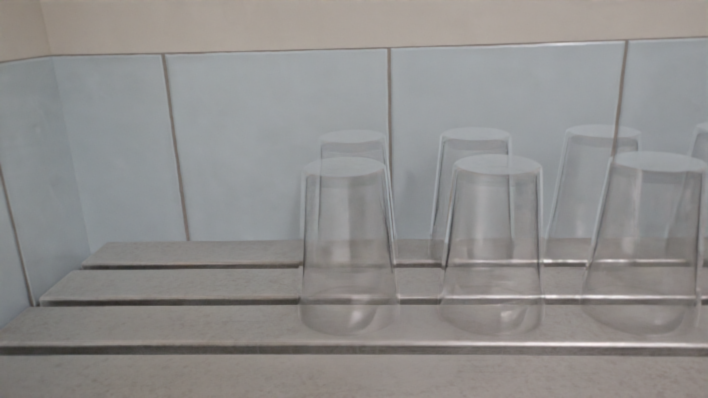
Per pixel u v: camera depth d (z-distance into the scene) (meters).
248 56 0.509
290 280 0.457
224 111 0.526
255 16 0.498
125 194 0.557
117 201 0.560
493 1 0.485
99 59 0.517
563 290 0.428
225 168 0.544
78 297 0.442
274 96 0.520
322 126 0.526
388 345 0.369
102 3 0.501
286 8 0.495
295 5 0.494
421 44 0.499
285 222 0.558
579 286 0.433
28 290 0.481
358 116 0.522
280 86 0.516
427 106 0.516
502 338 0.369
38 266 0.495
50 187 0.513
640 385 0.321
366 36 0.499
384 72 0.508
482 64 0.502
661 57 0.493
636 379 0.326
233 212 0.558
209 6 0.497
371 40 0.500
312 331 0.383
